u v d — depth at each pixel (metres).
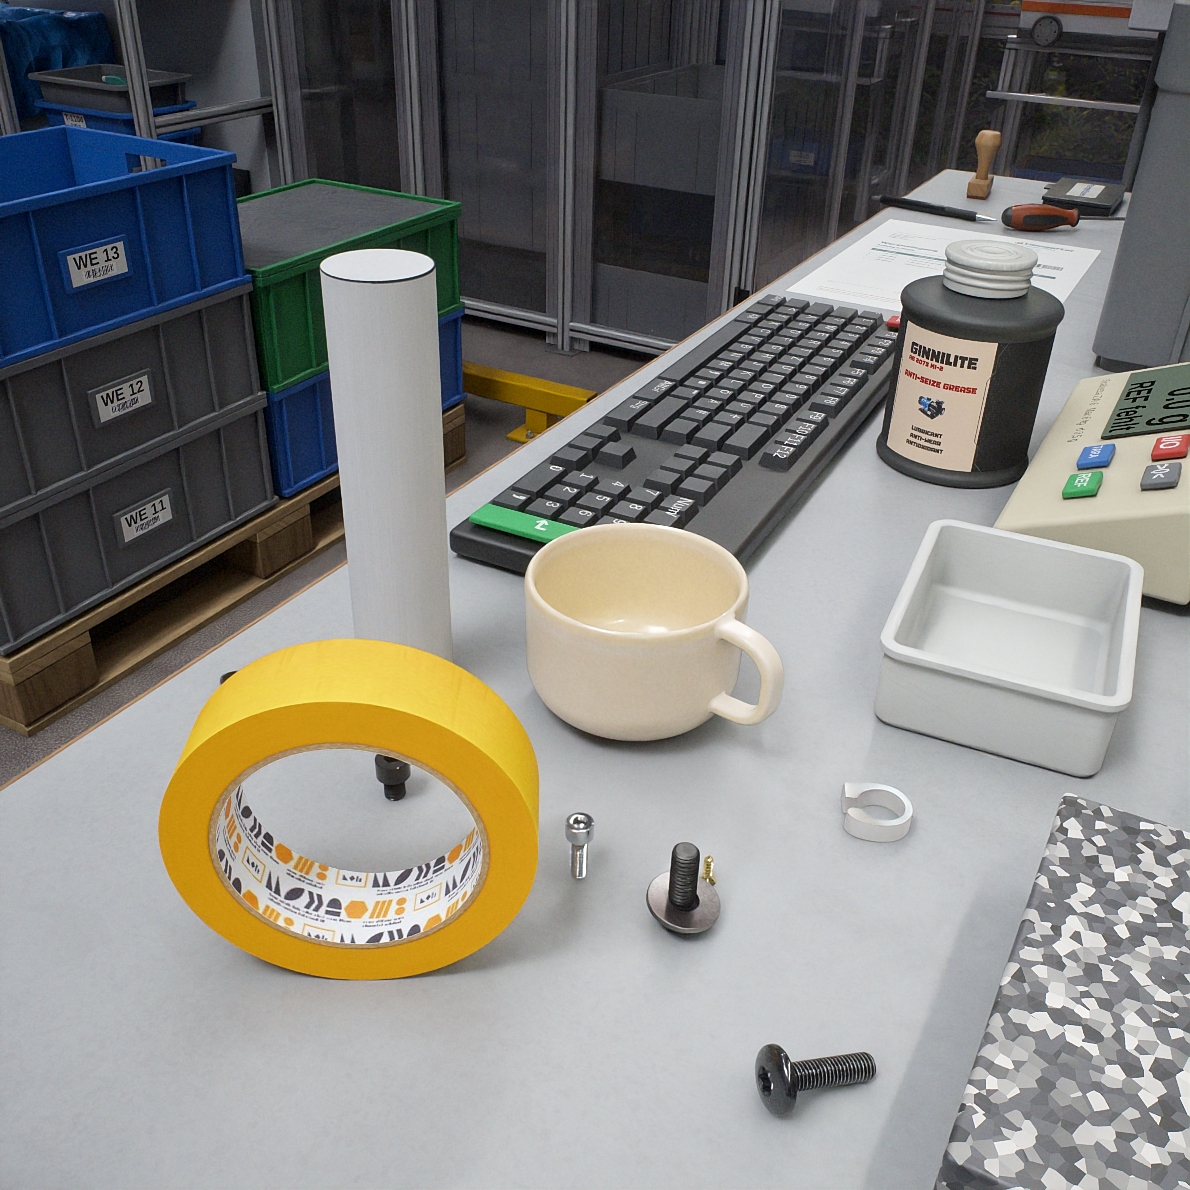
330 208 2.407
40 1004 0.357
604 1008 0.361
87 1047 0.345
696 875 0.380
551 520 0.589
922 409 0.670
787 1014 0.361
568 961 0.377
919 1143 0.325
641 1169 0.317
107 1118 0.326
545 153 3.227
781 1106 0.323
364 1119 0.327
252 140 3.712
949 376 0.651
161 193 1.790
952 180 1.392
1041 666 0.519
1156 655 0.536
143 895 0.396
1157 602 0.576
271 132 3.699
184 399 1.945
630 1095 0.336
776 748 0.472
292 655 0.334
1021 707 0.454
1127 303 0.818
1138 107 3.832
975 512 0.654
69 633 1.851
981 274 0.637
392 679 0.324
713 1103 0.334
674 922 0.380
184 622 2.090
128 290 1.786
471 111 3.283
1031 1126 0.280
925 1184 0.315
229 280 1.956
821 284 1.017
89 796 0.437
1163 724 0.492
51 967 0.369
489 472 0.682
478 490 0.662
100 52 3.756
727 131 2.886
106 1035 0.349
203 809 0.330
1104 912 0.339
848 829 0.430
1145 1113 0.283
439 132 3.299
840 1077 0.334
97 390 1.778
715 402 0.719
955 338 0.640
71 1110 0.327
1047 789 0.455
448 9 3.175
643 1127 0.327
